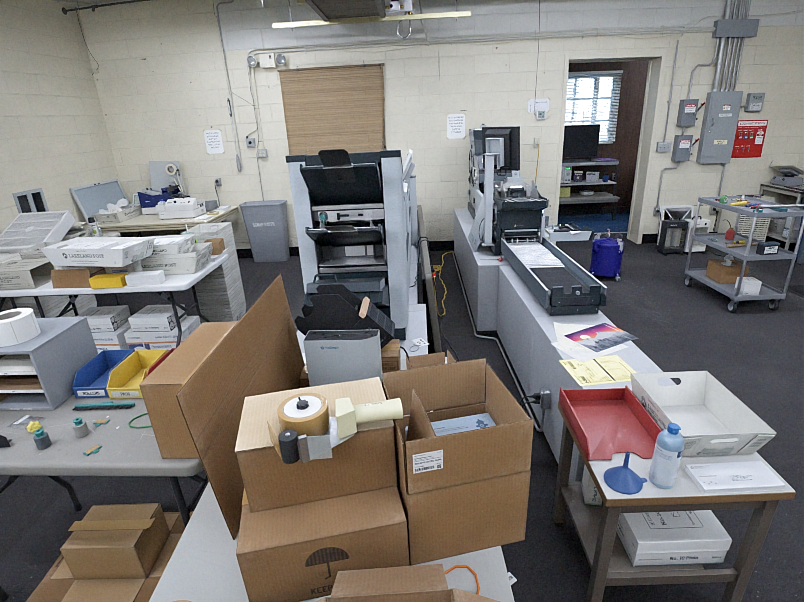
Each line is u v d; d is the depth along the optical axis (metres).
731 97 5.148
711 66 5.132
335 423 0.928
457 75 5.262
